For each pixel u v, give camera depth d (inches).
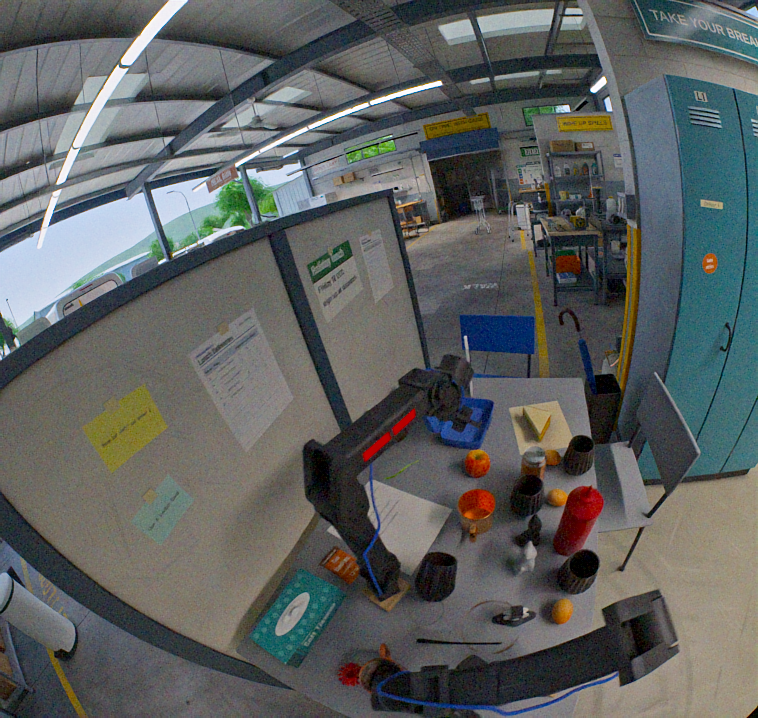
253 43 108.51
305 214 34.93
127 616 13.40
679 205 24.69
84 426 14.80
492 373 96.03
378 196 52.10
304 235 35.97
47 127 74.76
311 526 35.65
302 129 185.48
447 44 154.82
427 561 21.80
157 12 30.73
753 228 18.28
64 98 66.09
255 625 21.78
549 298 131.26
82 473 14.14
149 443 19.26
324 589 22.95
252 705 27.19
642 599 6.26
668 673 13.67
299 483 34.34
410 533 28.91
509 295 144.85
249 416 28.49
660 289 35.39
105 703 18.24
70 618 35.99
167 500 19.85
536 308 126.07
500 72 184.66
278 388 32.17
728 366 28.00
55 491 12.04
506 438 36.62
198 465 23.01
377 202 53.29
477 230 288.51
